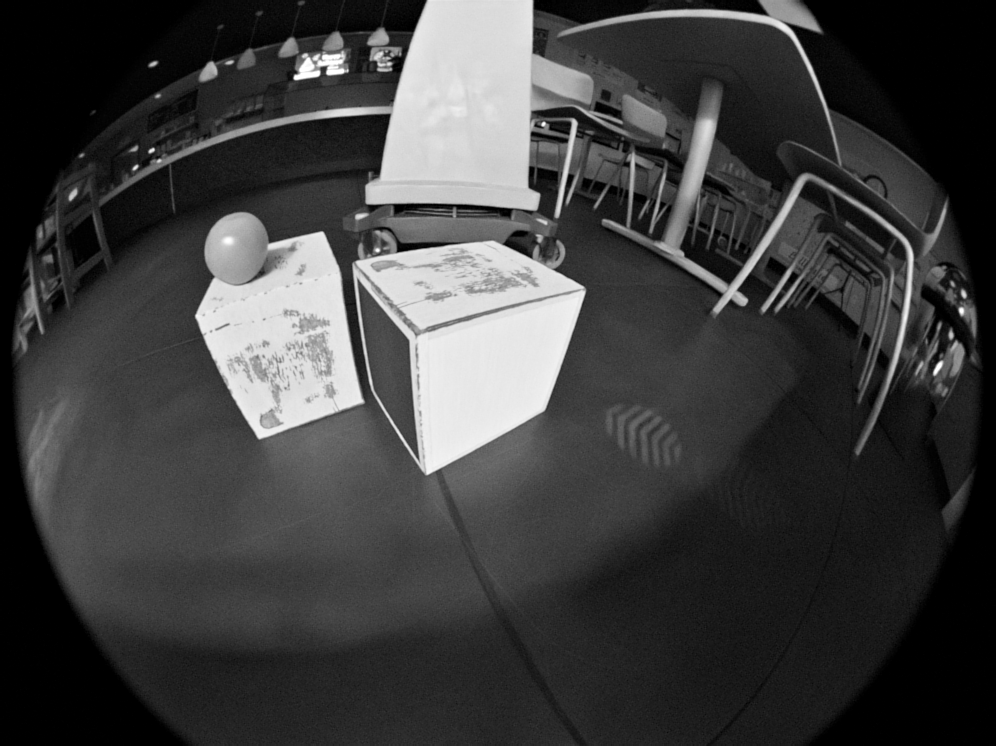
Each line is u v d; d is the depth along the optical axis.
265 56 1.745
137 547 0.083
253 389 0.177
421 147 0.391
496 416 0.226
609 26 0.357
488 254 0.222
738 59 0.240
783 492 0.226
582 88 0.982
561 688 0.108
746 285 1.037
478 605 0.148
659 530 0.197
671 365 0.378
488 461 0.232
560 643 0.132
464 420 0.201
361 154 2.839
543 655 0.126
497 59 0.308
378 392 0.244
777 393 0.381
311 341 0.189
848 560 0.134
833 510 0.198
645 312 0.498
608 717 0.088
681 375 0.364
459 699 0.099
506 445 0.246
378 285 0.161
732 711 0.063
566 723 0.087
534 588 0.160
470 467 0.225
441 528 0.185
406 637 0.125
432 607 0.143
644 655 0.121
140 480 0.125
